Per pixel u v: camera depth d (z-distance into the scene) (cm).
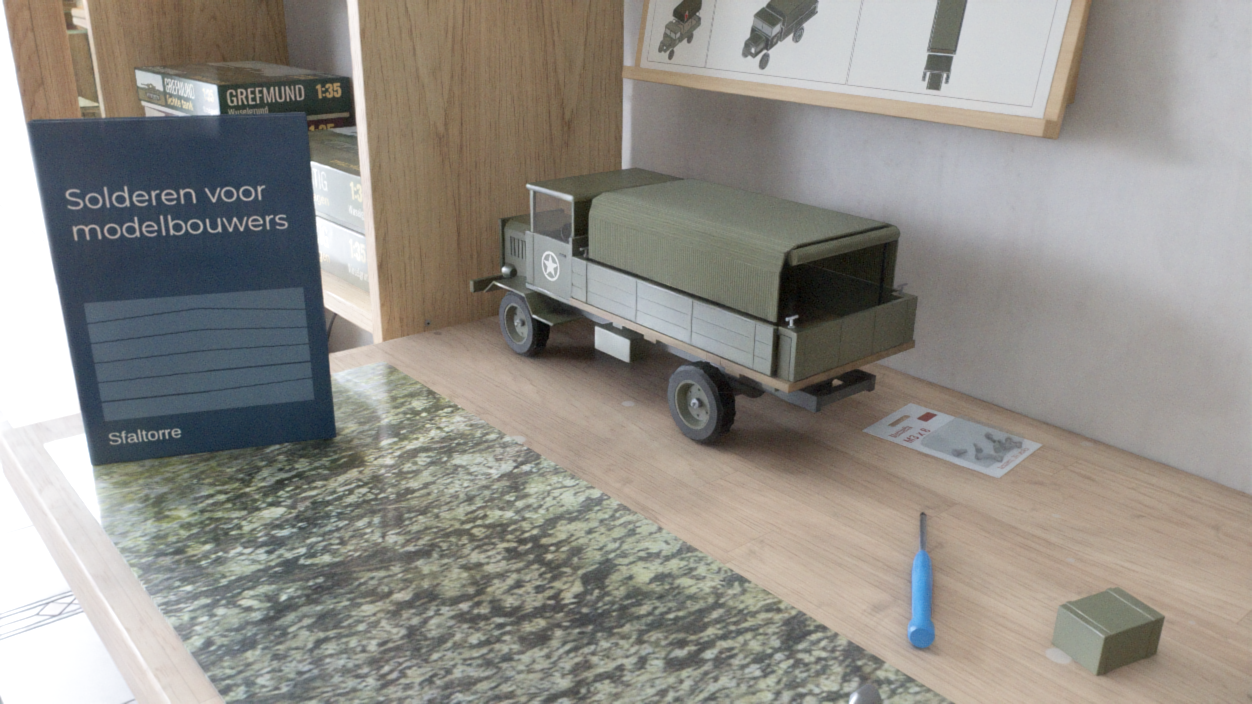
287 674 51.1
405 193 96.6
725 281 70.8
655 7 98.0
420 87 94.6
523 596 57.7
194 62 163.9
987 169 81.3
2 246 195.4
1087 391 78.9
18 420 229.8
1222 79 67.1
